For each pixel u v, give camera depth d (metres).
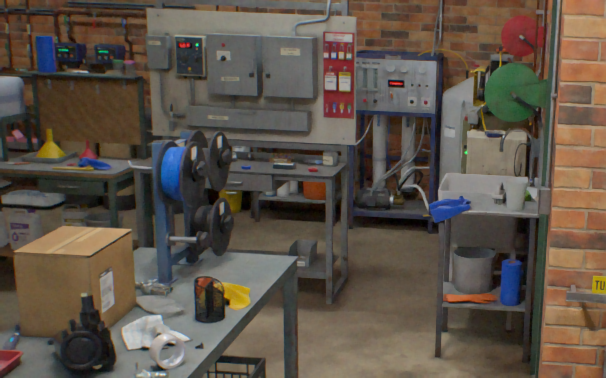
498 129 6.131
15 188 8.115
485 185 5.580
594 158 3.092
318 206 8.042
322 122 5.758
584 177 3.112
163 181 3.078
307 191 7.498
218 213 3.435
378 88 7.124
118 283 2.864
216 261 3.558
